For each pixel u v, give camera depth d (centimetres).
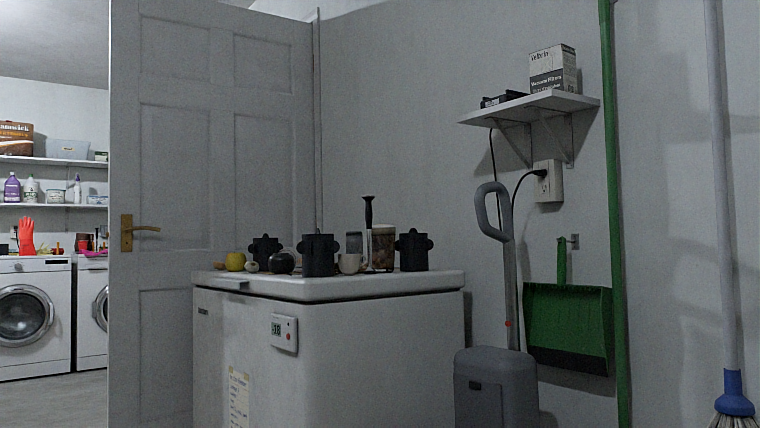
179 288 230.2
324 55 264.1
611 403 139.4
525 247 162.7
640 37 134.5
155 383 222.5
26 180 471.9
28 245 412.6
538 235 158.9
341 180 249.5
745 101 115.5
